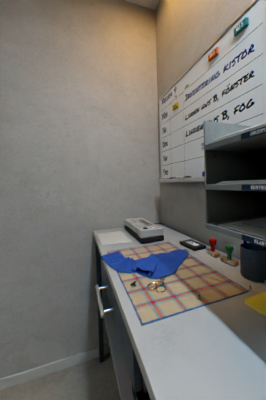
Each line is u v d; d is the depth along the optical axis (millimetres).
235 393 254
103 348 1202
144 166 1336
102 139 1230
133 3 1284
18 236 1077
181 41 1037
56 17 1122
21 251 1084
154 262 648
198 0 888
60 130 1142
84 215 1201
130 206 1306
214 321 387
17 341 1087
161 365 297
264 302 429
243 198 449
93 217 1221
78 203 1187
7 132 1049
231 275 573
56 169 1139
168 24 1167
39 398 1007
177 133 1097
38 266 1116
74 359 1187
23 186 1081
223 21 748
